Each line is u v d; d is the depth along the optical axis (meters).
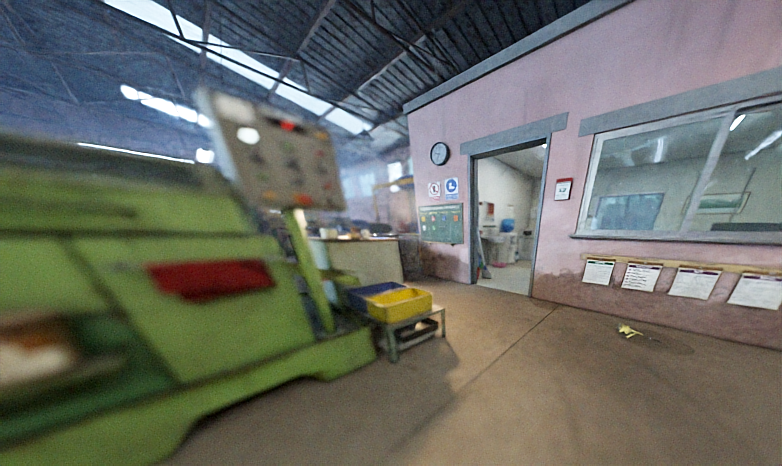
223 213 0.631
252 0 3.339
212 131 0.613
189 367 0.656
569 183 1.702
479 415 0.803
